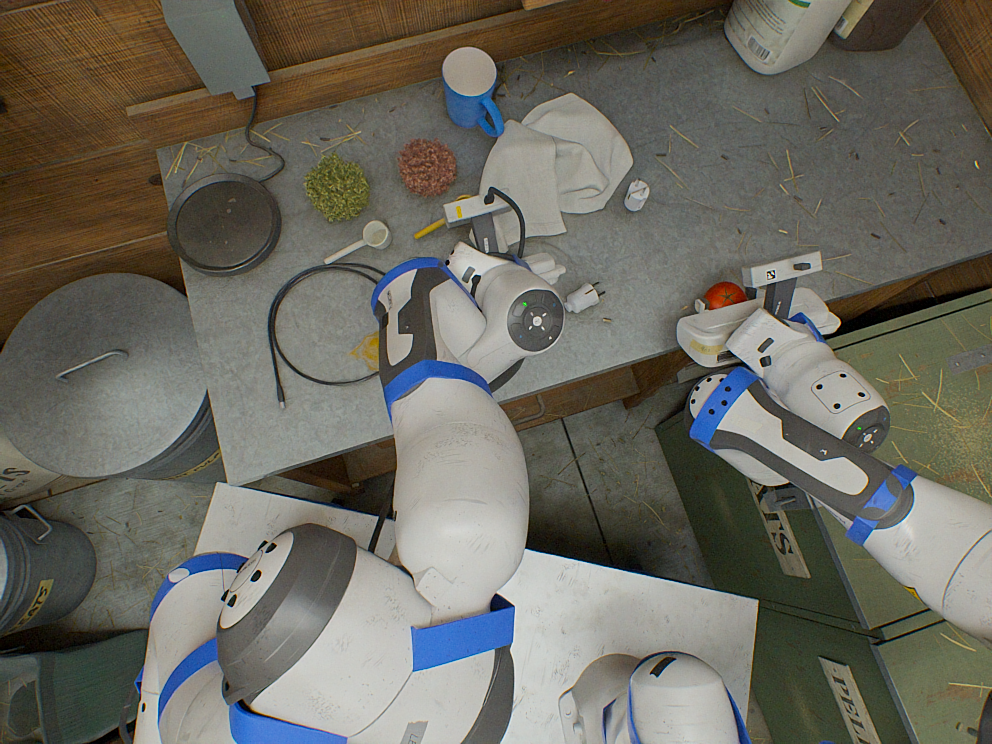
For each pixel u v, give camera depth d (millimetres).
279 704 378
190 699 471
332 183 1009
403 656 386
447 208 801
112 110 1018
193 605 598
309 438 970
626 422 1862
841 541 1008
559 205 1072
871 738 1096
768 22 1055
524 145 1038
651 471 1829
